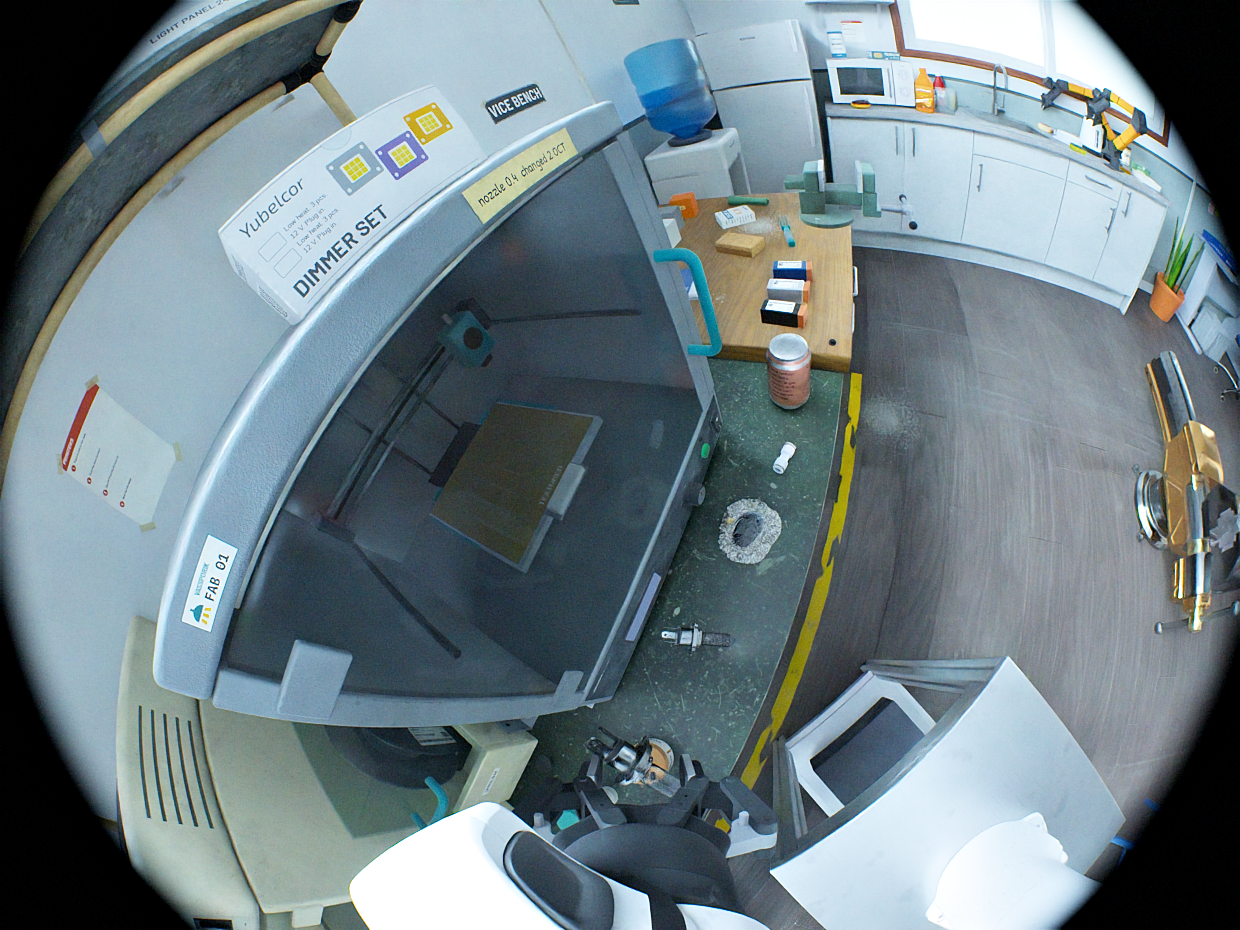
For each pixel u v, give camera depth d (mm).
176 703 118
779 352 457
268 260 111
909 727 540
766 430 530
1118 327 706
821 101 1344
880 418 1218
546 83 673
